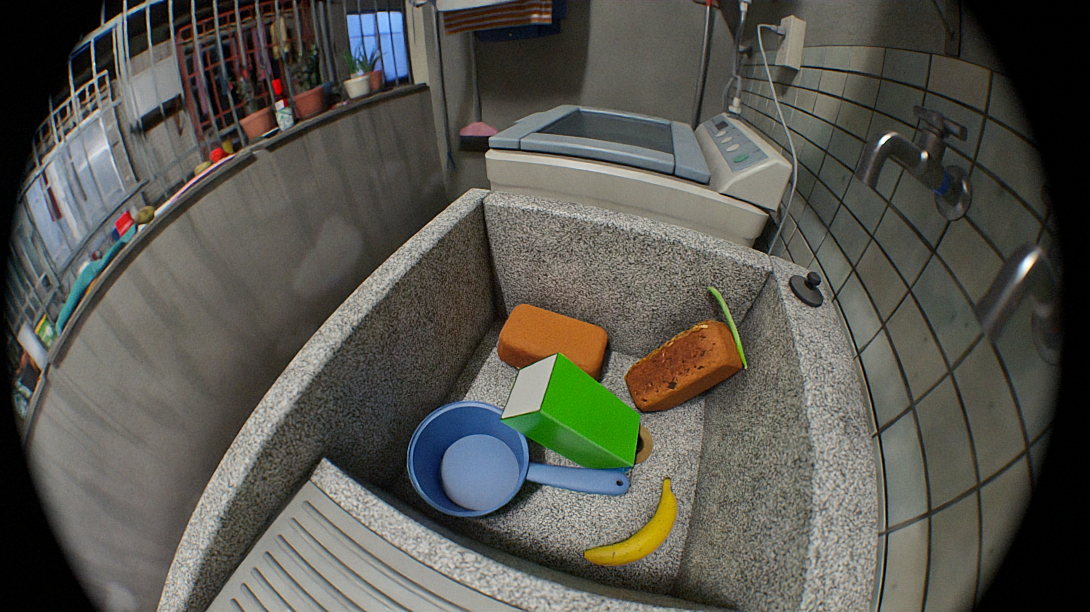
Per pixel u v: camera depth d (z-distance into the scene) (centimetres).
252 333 86.1
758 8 44.2
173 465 46.3
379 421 31.7
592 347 45.3
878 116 15.0
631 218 37.4
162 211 40.9
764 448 23.1
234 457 14.9
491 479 38.0
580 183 50.4
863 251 21.8
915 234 12.6
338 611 12.0
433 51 120.3
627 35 91.1
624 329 48.7
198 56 37.6
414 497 35.8
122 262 28.5
